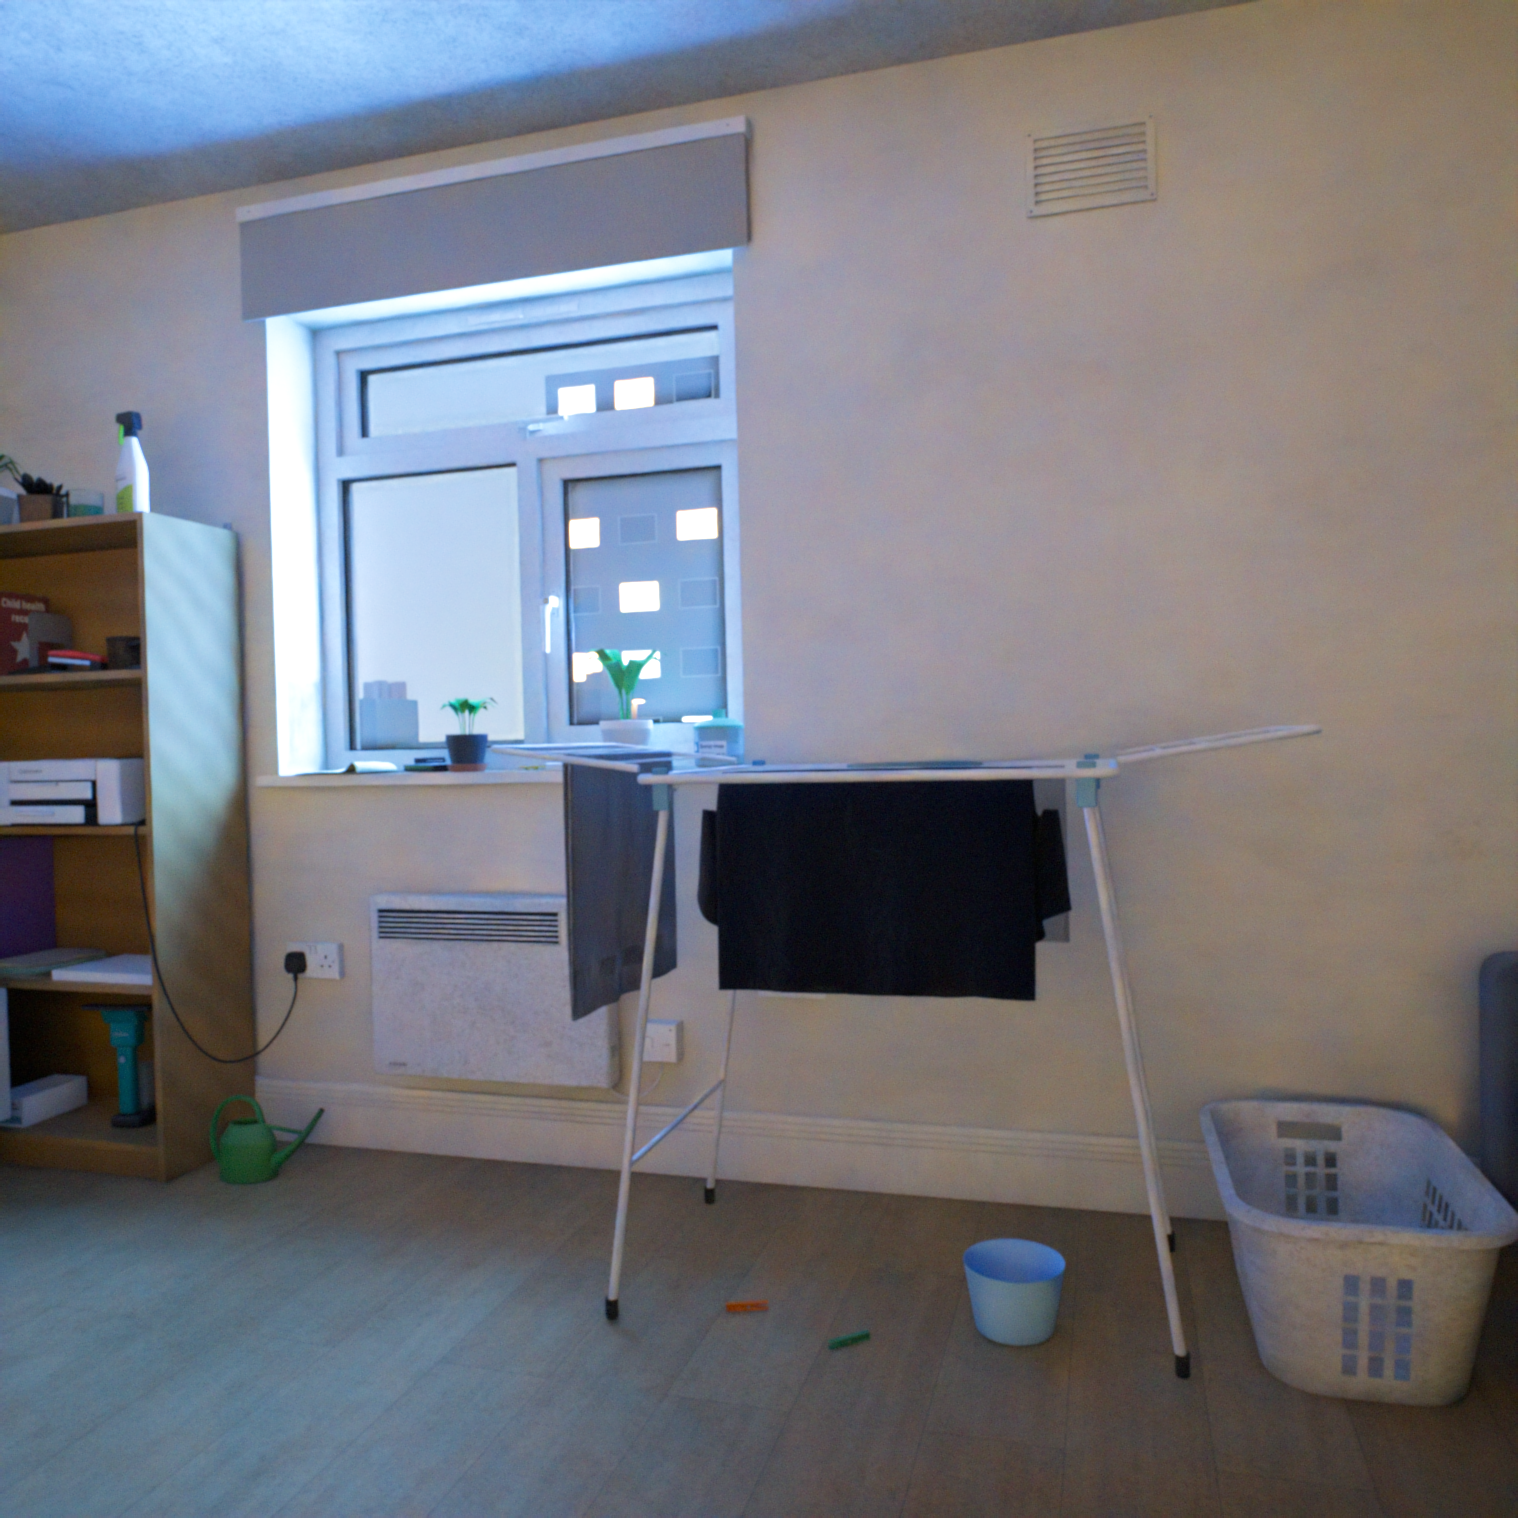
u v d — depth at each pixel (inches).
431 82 96.33
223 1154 102.97
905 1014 97.21
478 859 107.95
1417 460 85.74
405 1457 62.29
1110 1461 60.48
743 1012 101.14
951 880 70.64
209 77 94.62
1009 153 93.36
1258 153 88.26
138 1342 75.08
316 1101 112.76
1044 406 93.05
